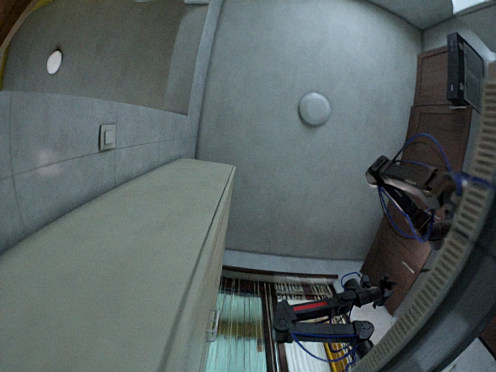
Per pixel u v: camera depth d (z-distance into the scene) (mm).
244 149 1835
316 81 1643
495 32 380
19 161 229
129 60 1523
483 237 171
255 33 1498
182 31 1153
